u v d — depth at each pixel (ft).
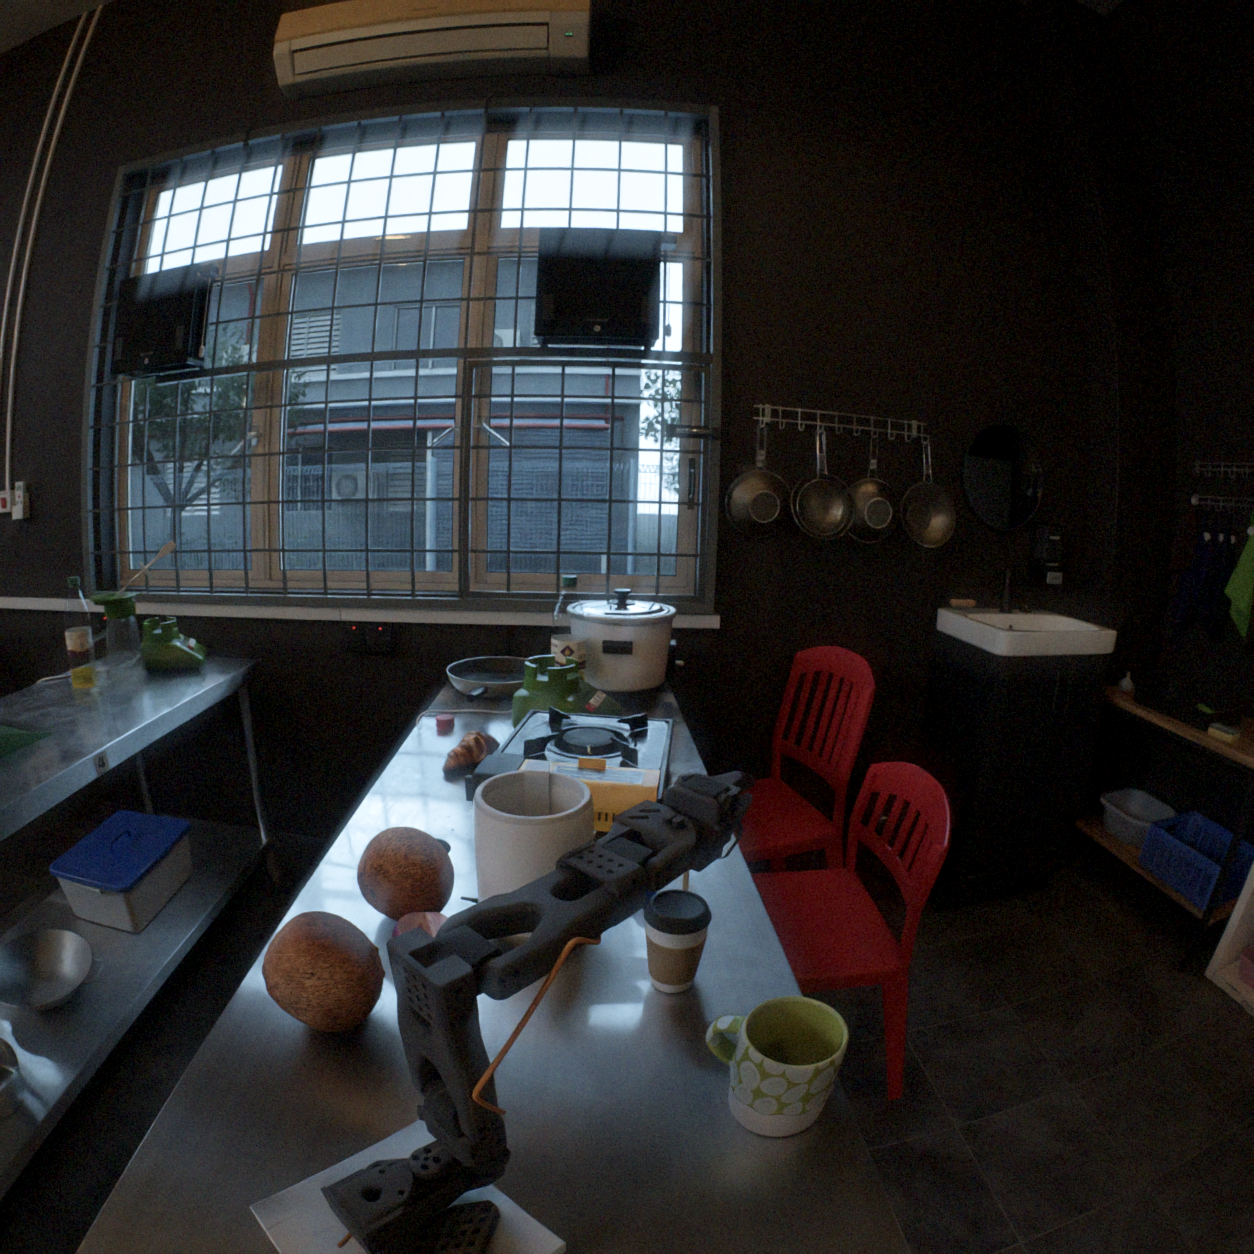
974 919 5.717
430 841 2.233
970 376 6.220
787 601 6.537
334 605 6.191
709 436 6.084
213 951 4.814
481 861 2.123
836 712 5.792
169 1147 0.982
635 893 1.225
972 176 5.807
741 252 5.933
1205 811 5.181
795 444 6.281
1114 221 5.387
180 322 5.215
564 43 5.014
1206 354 5.125
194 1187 0.892
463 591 6.239
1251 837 4.396
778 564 6.471
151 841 4.609
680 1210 1.057
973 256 5.985
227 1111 1.168
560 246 5.322
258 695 6.467
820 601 6.552
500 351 5.855
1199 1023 3.313
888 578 6.545
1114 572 6.089
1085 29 4.856
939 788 3.756
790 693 6.359
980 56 5.481
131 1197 0.789
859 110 5.649
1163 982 3.988
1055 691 5.303
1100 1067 3.288
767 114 5.651
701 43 5.458
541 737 3.355
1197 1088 2.668
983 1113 3.209
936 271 6.011
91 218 5.378
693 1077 1.524
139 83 5.056
